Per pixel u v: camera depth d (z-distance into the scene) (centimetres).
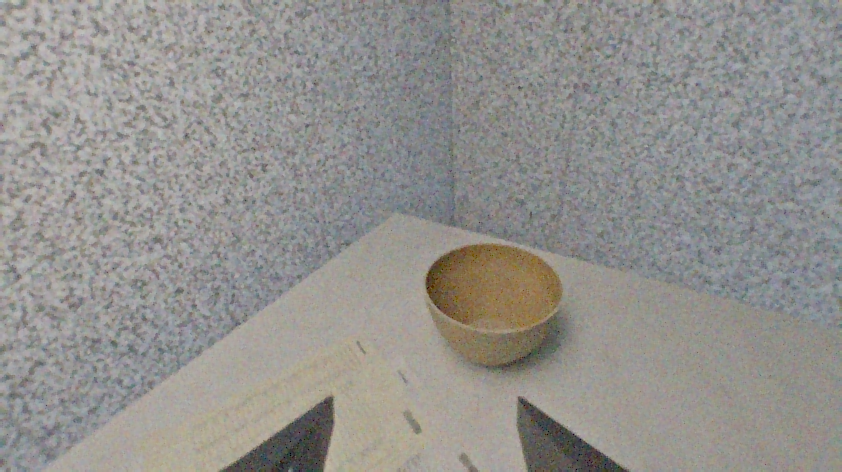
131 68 50.9
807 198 81.7
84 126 48.4
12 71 42.1
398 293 64.8
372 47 86.7
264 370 52.6
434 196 128.6
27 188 45.6
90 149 49.5
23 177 45.0
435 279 53.0
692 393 45.0
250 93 65.5
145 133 54.2
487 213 134.9
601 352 51.1
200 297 67.7
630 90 91.3
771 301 95.4
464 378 49.1
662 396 44.9
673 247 103.0
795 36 71.5
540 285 52.0
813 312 91.2
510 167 120.6
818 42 70.1
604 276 64.7
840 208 79.4
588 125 100.7
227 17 59.2
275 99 69.8
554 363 50.1
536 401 45.5
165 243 60.3
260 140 69.4
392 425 44.1
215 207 65.6
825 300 88.6
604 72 92.7
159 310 62.3
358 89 86.5
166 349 65.0
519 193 123.5
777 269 91.3
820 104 73.8
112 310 56.5
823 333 51.1
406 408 45.8
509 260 55.2
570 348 52.0
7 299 46.6
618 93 93.1
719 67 79.9
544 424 9.5
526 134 112.1
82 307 53.3
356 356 53.5
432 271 51.9
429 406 45.9
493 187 128.1
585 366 49.3
